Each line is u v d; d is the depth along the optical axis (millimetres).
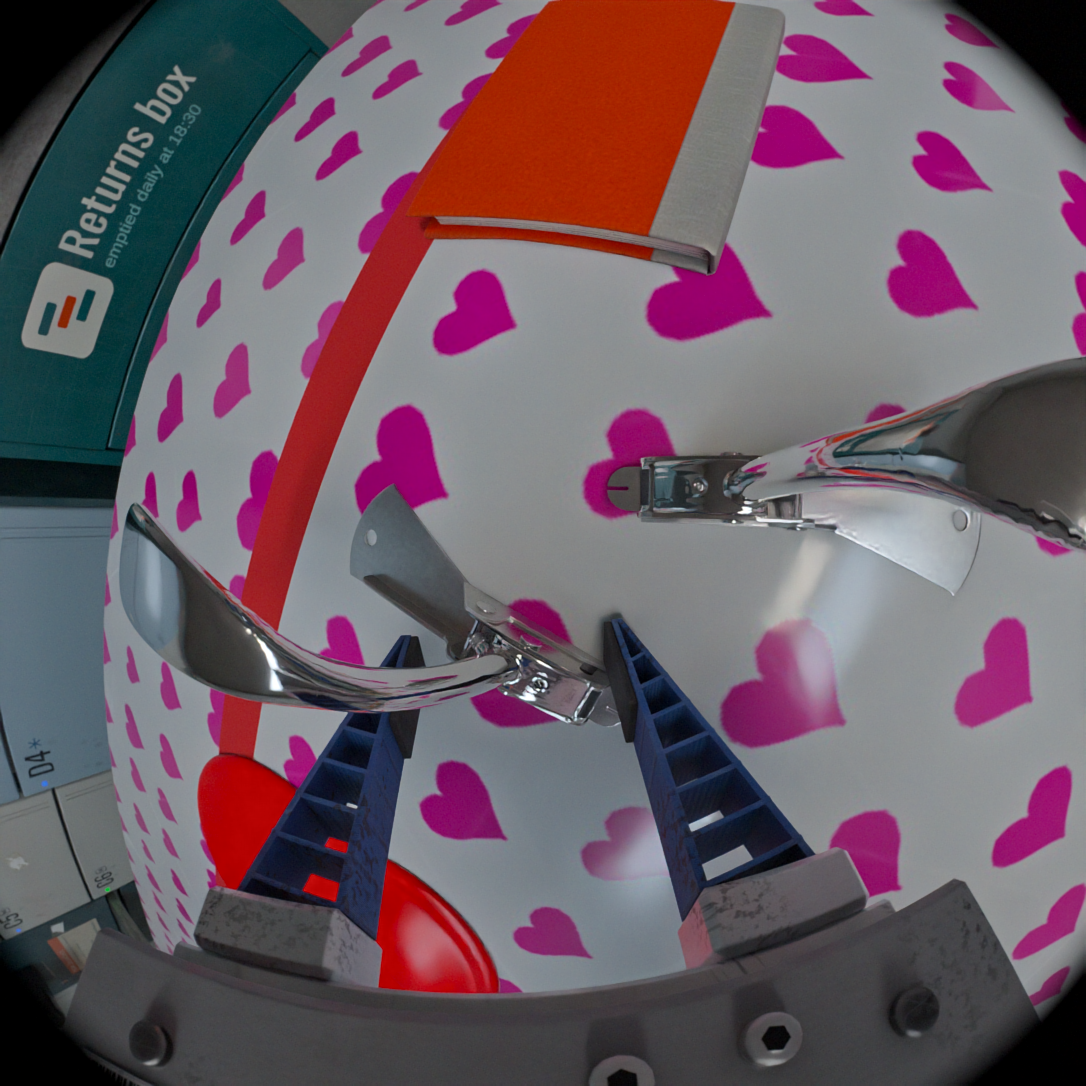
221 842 218
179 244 343
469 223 142
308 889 187
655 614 130
